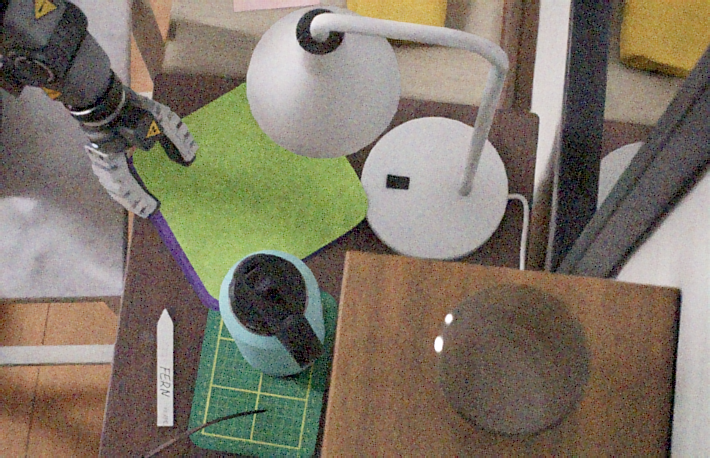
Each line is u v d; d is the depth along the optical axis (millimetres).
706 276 752
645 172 811
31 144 1668
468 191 1506
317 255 1528
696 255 783
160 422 1488
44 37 995
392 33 1083
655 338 803
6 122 1673
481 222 1518
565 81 1270
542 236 1621
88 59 1034
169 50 1927
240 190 1539
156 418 1492
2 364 2175
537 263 1643
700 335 750
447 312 806
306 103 1170
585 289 809
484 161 1532
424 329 804
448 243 1513
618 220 924
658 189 842
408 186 1521
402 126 1542
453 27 1932
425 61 1921
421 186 1522
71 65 1020
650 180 825
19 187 1657
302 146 1203
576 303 807
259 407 1492
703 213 777
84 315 2325
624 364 800
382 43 1205
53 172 1660
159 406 1492
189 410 1494
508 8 2395
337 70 1150
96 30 1697
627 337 803
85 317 2324
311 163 1545
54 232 1645
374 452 790
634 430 792
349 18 1082
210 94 1567
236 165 1545
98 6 1704
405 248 1513
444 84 1915
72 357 2175
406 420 794
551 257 1233
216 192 1539
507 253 1529
